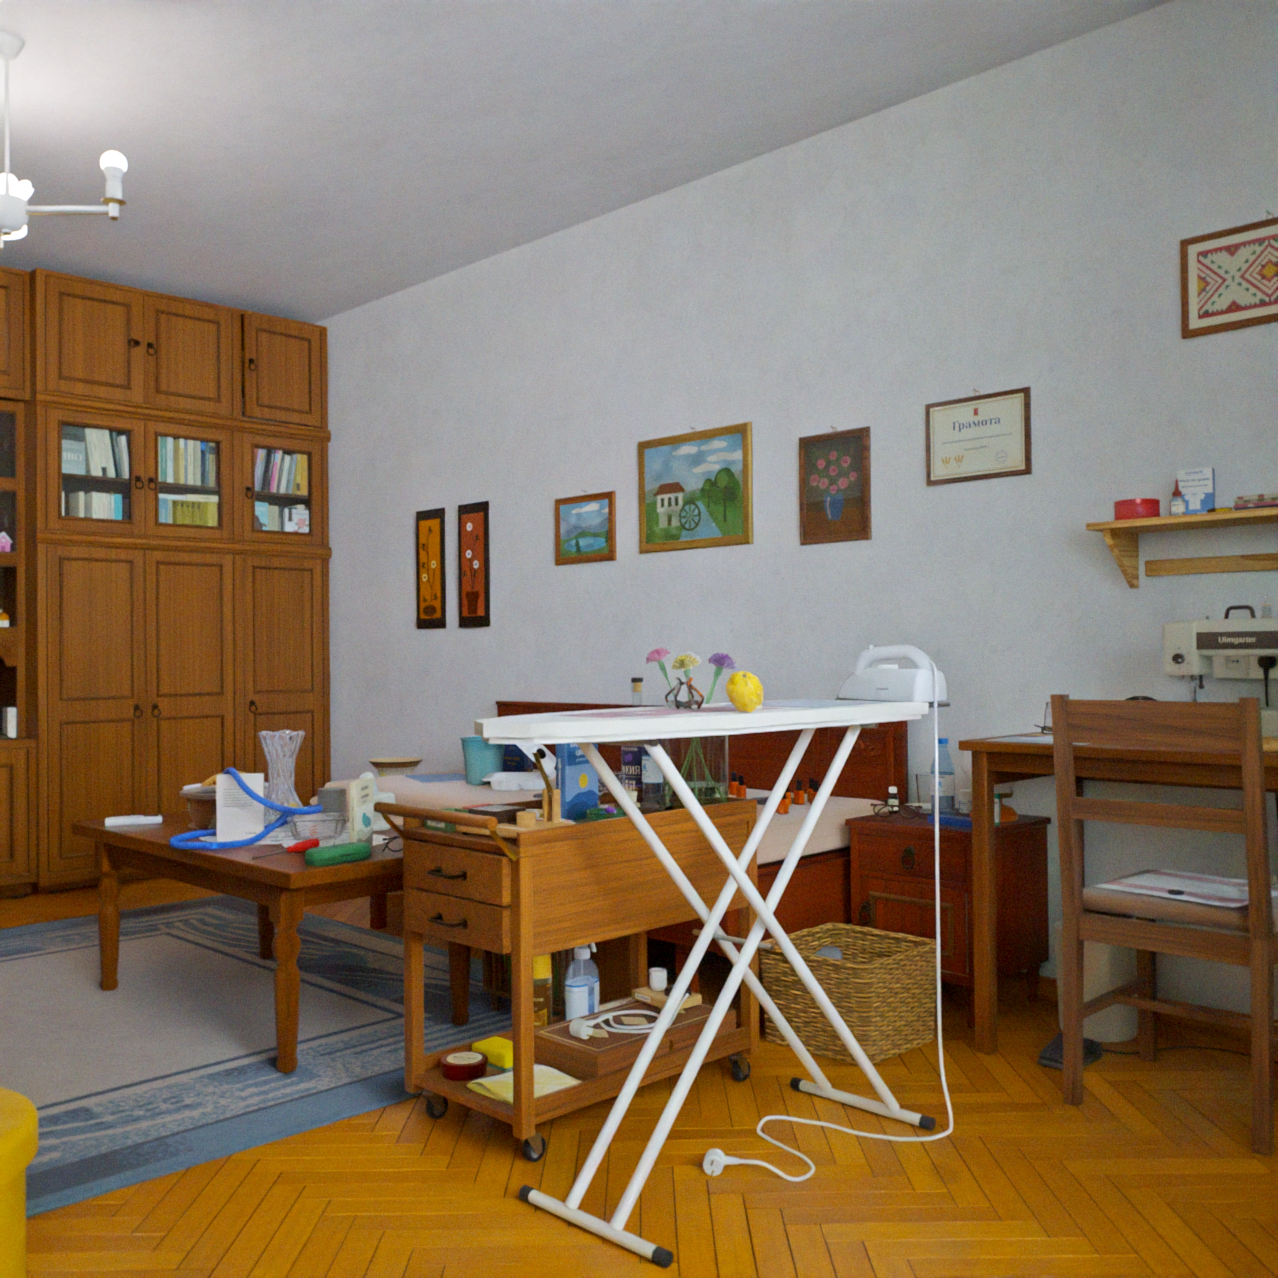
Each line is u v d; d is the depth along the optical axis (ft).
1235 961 7.797
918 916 10.529
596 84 11.747
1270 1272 6.202
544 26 10.652
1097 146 10.802
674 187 14.364
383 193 14.458
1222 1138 7.900
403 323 18.275
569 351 15.680
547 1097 7.612
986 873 9.579
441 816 7.641
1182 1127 8.088
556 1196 7.154
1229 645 9.028
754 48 11.078
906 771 12.037
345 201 14.700
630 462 14.902
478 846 7.760
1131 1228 6.687
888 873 10.764
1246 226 9.878
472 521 16.963
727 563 13.812
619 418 15.036
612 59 11.256
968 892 10.190
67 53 11.042
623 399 14.987
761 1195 7.140
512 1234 6.690
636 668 14.829
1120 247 10.657
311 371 19.273
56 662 16.548
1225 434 10.044
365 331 18.995
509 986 10.829
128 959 12.805
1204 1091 8.742
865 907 10.828
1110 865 10.718
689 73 11.543
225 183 14.105
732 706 7.845
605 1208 7.001
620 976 10.416
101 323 17.034
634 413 14.854
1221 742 7.735
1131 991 9.163
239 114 12.317
